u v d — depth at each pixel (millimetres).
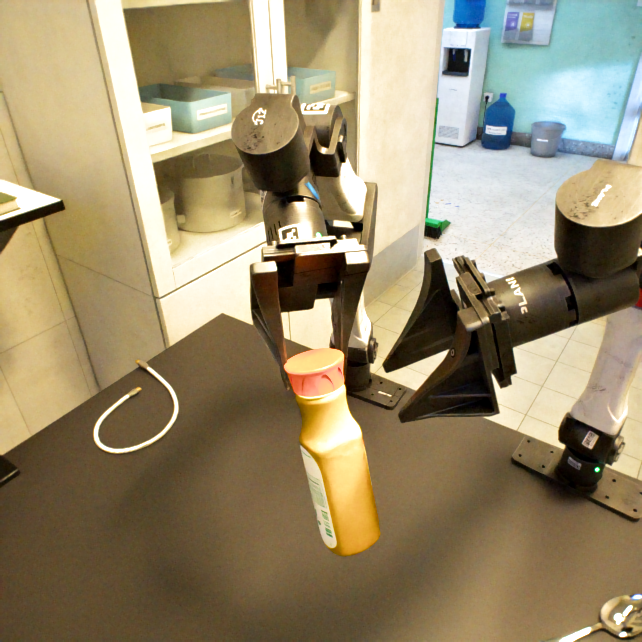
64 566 751
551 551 757
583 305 402
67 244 1334
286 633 670
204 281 1293
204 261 1272
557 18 4385
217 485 866
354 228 760
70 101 1043
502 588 713
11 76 1128
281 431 966
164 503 838
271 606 699
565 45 4441
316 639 663
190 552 766
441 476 874
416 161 2590
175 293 1227
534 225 3467
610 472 860
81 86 999
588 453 772
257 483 868
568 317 407
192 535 790
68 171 1169
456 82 4738
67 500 846
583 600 697
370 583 723
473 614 685
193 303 1285
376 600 703
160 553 766
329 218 744
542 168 4447
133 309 1285
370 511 489
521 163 4570
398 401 1021
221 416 1001
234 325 1259
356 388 1032
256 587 721
